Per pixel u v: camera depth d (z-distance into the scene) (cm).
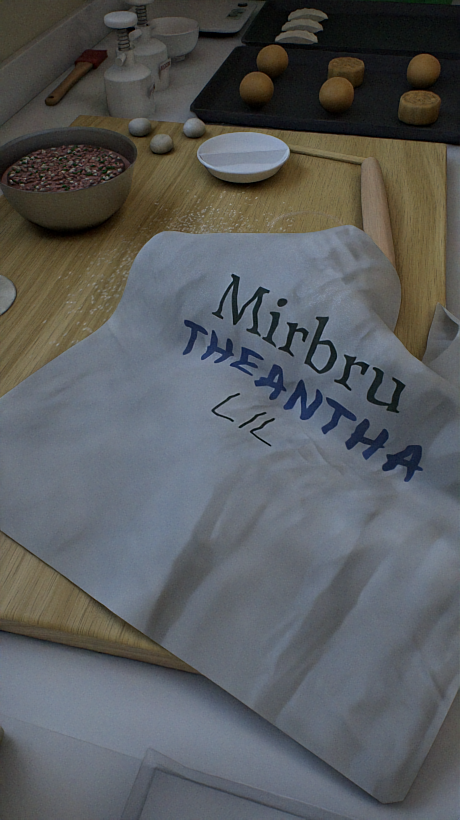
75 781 32.2
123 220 65.3
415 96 85.0
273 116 83.2
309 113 88.3
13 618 36.0
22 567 38.0
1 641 37.2
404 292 56.2
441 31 111.7
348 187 69.4
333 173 71.7
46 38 94.5
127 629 35.3
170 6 118.7
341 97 84.7
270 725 33.8
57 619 35.7
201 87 95.8
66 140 67.1
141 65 85.8
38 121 88.1
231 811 31.2
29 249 61.8
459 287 60.3
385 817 30.9
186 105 91.2
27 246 62.2
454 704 34.4
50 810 31.3
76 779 32.2
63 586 37.1
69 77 96.8
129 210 66.7
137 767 32.6
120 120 82.5
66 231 63.0
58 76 99.5
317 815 31.0
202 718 34.1
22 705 34.7
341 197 67.9
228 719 34.1
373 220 60.0
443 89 93.5
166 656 34.7
